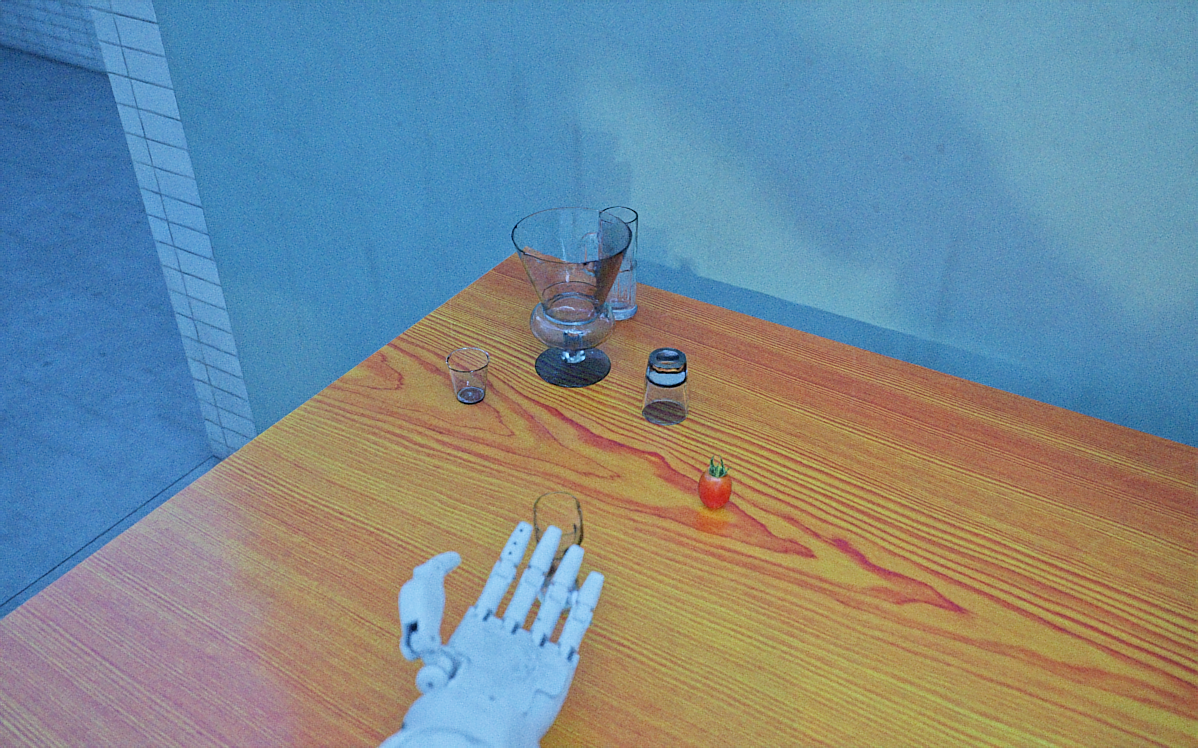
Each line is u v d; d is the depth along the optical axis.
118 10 1.535
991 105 0.977
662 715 0.716
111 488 1.995
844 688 0.738
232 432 1.998
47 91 3.755
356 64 1.353
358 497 0.894
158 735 0.696
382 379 1.041
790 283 1.188
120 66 1.600
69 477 2.019
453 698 0.535
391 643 0.763
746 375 1.059
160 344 2.410
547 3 1.162
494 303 1.168
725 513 0.886
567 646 0.662
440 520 0.872
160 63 1.549
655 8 1.099
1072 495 0.915
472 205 1.377
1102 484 0.928
